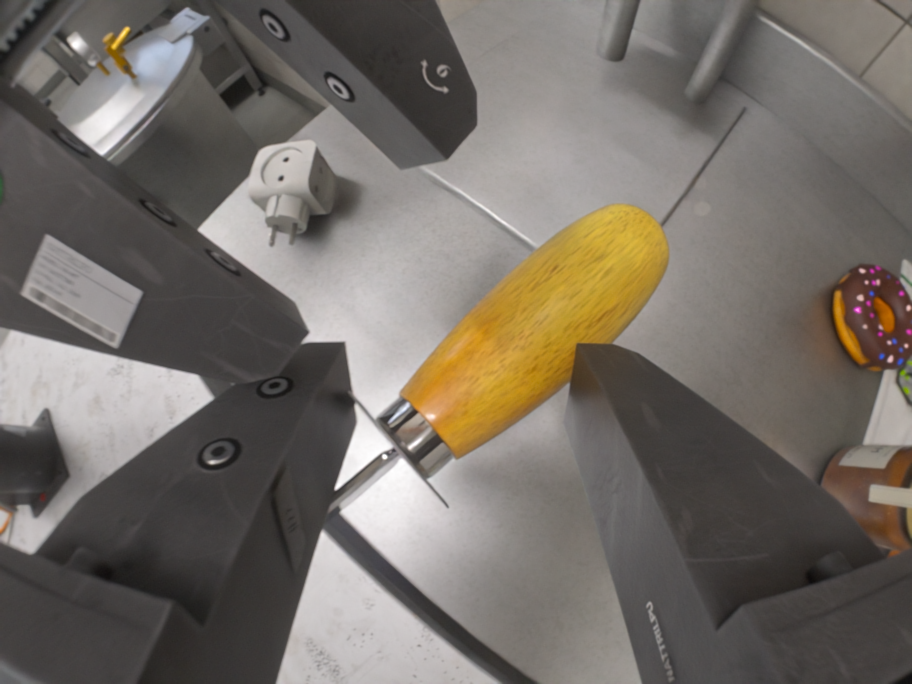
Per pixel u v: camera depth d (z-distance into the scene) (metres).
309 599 0.235
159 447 0.057
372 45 0.056
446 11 0.567
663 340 0.273
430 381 0.092
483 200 0.300
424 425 0.088
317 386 0.077
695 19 0.305
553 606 0.230
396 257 0.306
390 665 0.218
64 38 0.761
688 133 0.307
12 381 0.306
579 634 0.223
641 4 0.334
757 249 0.285
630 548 0.057
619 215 0.111
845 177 0.299
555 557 0.240
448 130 0.068
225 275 0.057
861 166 0.280
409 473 0.263
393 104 0.062
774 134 0.317
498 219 0.295
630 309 0.105
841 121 0.266
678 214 0.298
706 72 0.281
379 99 0.063
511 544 0.245
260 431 0.063
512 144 0.313
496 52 0.349
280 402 0.071
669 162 0.299
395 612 0.229
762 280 0.278
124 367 0.294
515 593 0.235
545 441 0.262
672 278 0.284
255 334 0.062
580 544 0.241
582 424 0.089
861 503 0.181
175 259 0.052
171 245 0.051
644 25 0.355
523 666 0.219
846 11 0.198
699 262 0.286
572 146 0.309
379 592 0.234
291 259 0.314
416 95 0.063
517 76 0.337
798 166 0.305
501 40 0.371
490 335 0.093
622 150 0.305
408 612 0.229
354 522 0.256
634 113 0.316
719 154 0.313
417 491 0.259
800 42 0.243
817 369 0.254
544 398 0.099
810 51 0.242
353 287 0.302
